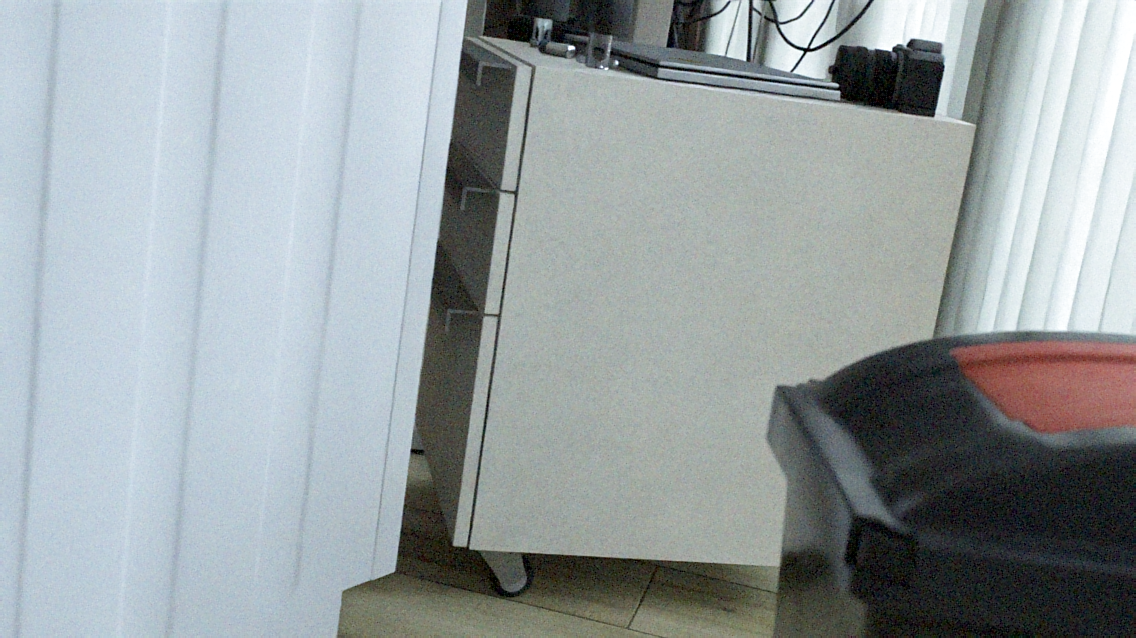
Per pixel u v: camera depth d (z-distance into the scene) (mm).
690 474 1563
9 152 980
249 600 1290
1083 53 2281
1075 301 2192
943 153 1528
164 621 1213
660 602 1646
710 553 1592
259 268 1198
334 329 1294
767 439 913
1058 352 856
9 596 1072
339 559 1382
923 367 857
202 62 1098
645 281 1496
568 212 1461
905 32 3094
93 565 1128
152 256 1105
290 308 1245
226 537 1245
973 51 2794
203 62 1099
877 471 767
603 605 1616
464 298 1544
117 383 1103
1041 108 2376
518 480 1524
